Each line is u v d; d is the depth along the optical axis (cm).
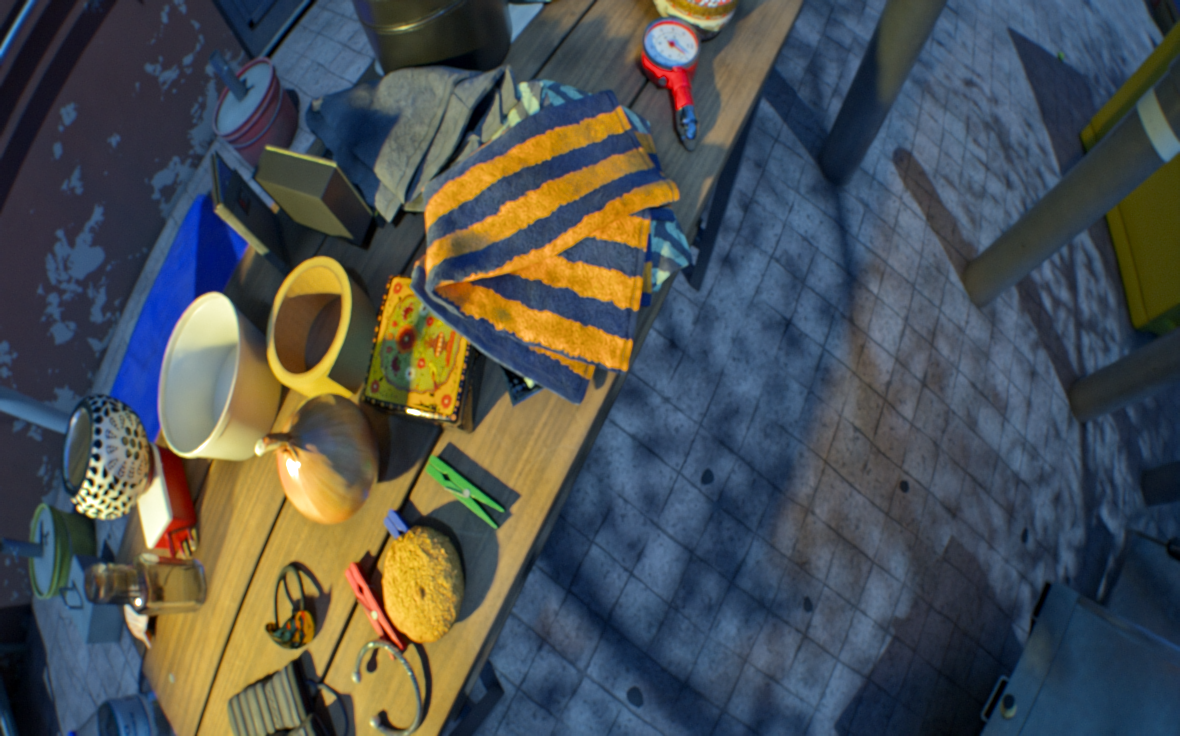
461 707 72.1
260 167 31.1
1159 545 70.1
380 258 38.6
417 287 31.4
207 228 117.1
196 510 33.3
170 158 112.0
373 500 33.9
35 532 75.0
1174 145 40.7
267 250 34.7
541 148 34.4
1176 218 82.3
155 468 30.0
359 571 31.7
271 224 37.5
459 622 31.9
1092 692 47.3
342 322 32.4
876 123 95.0
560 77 43.1
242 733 27.5
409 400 31.4
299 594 32.0
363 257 38.7
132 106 89.5
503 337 33.1
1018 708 57.1
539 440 34.9
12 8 36.5
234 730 27.5
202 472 34.2
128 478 25.4
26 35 44.2
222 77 96.0
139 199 105.2
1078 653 53.3
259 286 38.5
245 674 30.2
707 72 43.1
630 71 43.2
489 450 34.7
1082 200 65.8
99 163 84.9
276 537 33.0
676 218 38.3
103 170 87.2
